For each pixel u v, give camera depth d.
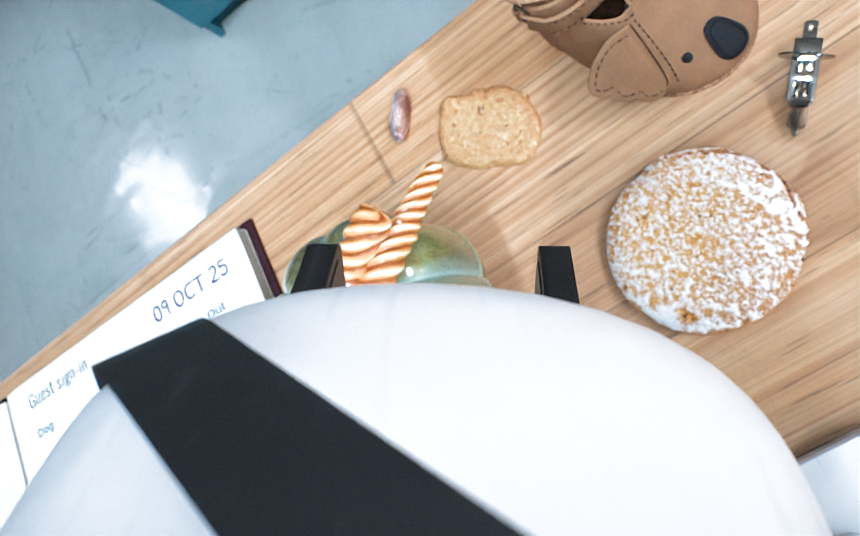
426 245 0.330
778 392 0.331
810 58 0.333
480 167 0.407
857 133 0.333
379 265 0.308
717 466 0.052
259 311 0.064
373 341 0.056
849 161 0.333
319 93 1.652
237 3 1.786
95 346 0.502
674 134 0.368
